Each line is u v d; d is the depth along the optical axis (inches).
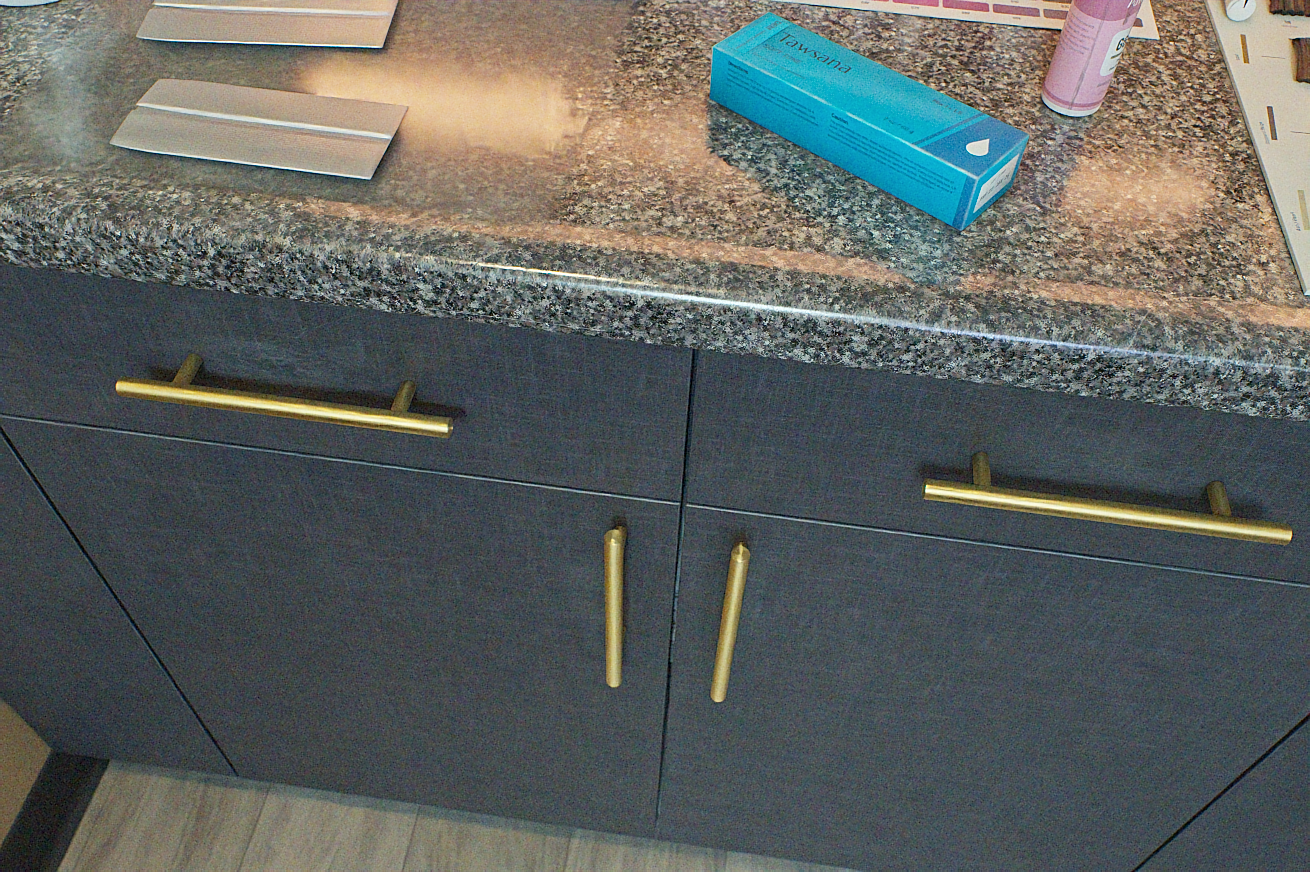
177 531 31.39
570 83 24.19
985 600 28.42
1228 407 20.27
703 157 22.65
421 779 43.87
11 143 22.21
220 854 48.62
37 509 31.51
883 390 22.89
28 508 31.54
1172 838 38.36
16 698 43.04
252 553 31.78
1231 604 27.05
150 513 30.83
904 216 21.64
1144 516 22.93
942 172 20.82
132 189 21.34
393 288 20.88
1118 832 38.46
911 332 19.96
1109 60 22.86
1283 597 26.53
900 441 24.06
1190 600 27.16
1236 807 35.65
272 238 20.66
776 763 38.01
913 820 40.19
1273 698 30.16
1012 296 20.17
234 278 21.28
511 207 21.45
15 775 45.01
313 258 20.65
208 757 45.23
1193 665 29.43
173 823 49.42
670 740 37.76
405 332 23.54
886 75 22.43
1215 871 39.89
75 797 49.33
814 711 34.59
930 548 26.98
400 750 41.82
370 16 24.97
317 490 28.76
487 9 26.02
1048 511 23.12
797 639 31.28
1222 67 25.37
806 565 28.31
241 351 24.80
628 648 33.09
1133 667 29.93
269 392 25.82
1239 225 21.76
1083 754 34.29
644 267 20.37
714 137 23.10
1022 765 35.48
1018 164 21.76
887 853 43.07
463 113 23.36
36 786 46.36
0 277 23.99
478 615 32.79
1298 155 23.07
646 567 29.45
